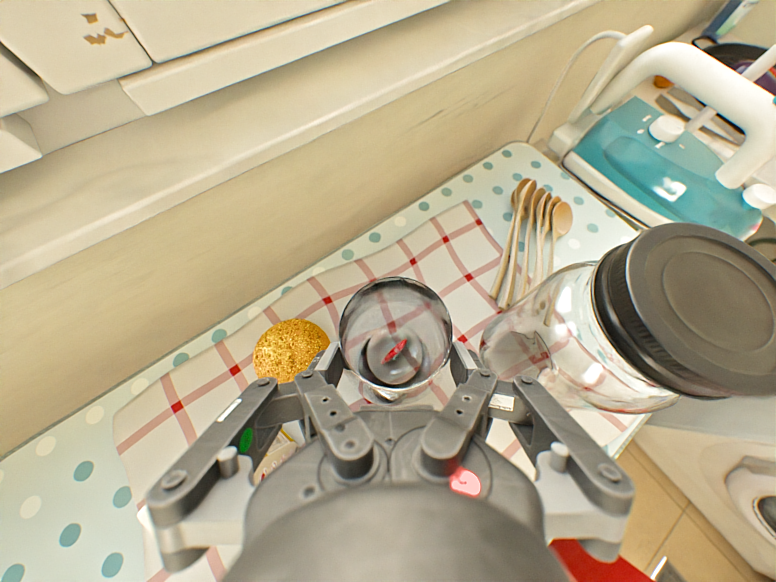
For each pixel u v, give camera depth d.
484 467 0.078
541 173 0.368
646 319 0.096
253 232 0.301
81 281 0.224
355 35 0.208
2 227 0.154
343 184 0.334
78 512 0.213
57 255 0.157
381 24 0.214
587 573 0.524
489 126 0.451
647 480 0.999
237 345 0.264
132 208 0.164
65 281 0.216
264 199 0.277
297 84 0.211
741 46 0.619
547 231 0.332
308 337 0.240
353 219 0.406
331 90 0.210
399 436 0.089
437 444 0.075
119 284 0.247
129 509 0.215
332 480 0.073
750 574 0.910
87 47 0.136
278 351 0.230
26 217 0.157
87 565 0.202
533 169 0.370
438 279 0.301
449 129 0.387
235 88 0.206
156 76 0.157
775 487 0.633
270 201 0.283
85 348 0.277
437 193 0.347
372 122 0.289
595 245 0.328
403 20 0.250
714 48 0.614
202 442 0.085
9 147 0.142
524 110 0.487
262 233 0.311
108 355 0.303
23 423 0.300
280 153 0.197
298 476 0.074
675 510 0.968
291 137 0.193
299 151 0.260
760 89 0.246
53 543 0.205
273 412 0.116
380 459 0.080
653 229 0.111
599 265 0.124
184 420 0.239
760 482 0.659
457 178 0.358
